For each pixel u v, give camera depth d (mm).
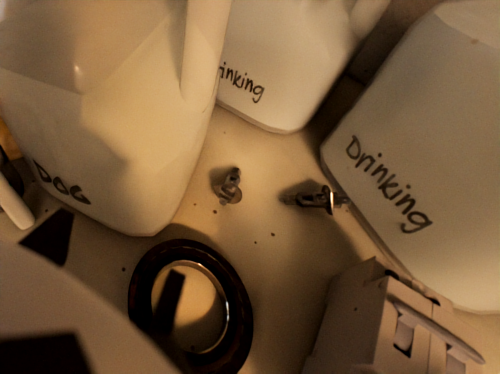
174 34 186
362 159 191
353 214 208
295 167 245
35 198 240
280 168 245
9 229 220
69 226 72
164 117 152
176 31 189
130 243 206
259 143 268
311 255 189
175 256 185
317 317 163
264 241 199
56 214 69
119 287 184
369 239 194
